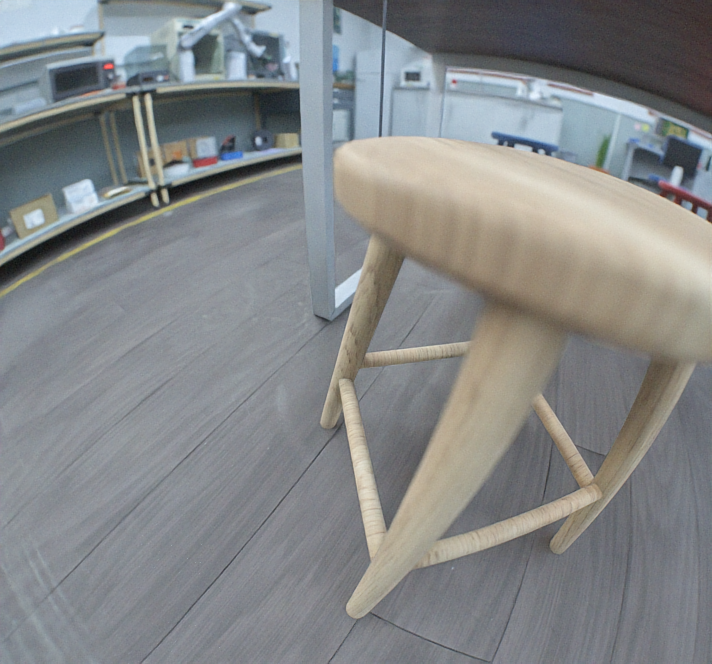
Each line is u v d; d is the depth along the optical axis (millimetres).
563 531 305
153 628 235
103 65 1039
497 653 233
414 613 288
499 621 267
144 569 298
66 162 1427
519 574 315
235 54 1621
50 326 715
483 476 131
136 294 855
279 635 261
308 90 444
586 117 2860
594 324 68
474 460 122
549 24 360
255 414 537
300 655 242
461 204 77
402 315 785
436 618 281
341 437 508
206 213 1482
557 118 2724
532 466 452
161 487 405
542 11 315
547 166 188
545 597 282
